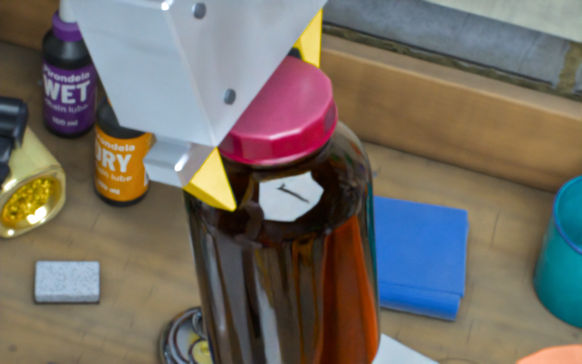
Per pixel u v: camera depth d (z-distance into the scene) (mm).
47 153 1102
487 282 1138
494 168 1199
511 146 1177
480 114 1162
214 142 588
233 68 587
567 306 1106
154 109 591
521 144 1173
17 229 1113
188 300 1098
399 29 1155
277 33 609
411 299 1097
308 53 666
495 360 1092
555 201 1089
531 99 1147
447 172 1206
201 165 608
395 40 1163
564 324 1120
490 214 1182
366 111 1192
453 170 1208
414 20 1144
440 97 1161
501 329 1111
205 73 572
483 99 1151
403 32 1156
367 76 1166
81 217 1138
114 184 1126
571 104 1148
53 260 1109
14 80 1221
